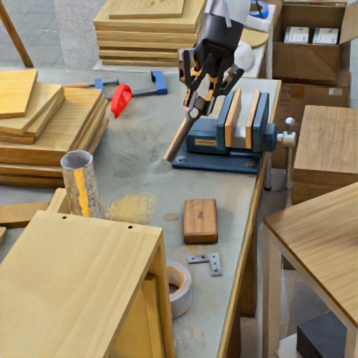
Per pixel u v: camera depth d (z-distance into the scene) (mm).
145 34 2084
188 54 1259
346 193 1841
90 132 1658
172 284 1363
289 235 1730
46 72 2064
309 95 2767
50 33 4145
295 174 2304
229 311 1306
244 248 1435
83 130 1637
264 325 2006
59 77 2036
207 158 1655
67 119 1650
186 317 1296
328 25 2943
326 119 2498
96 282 925
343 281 1599
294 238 1720
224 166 1626
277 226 1758
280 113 2840
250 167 1614
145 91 1917
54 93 1657
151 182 1620
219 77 1293
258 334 2293
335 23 2931
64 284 926
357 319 1510
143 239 985
